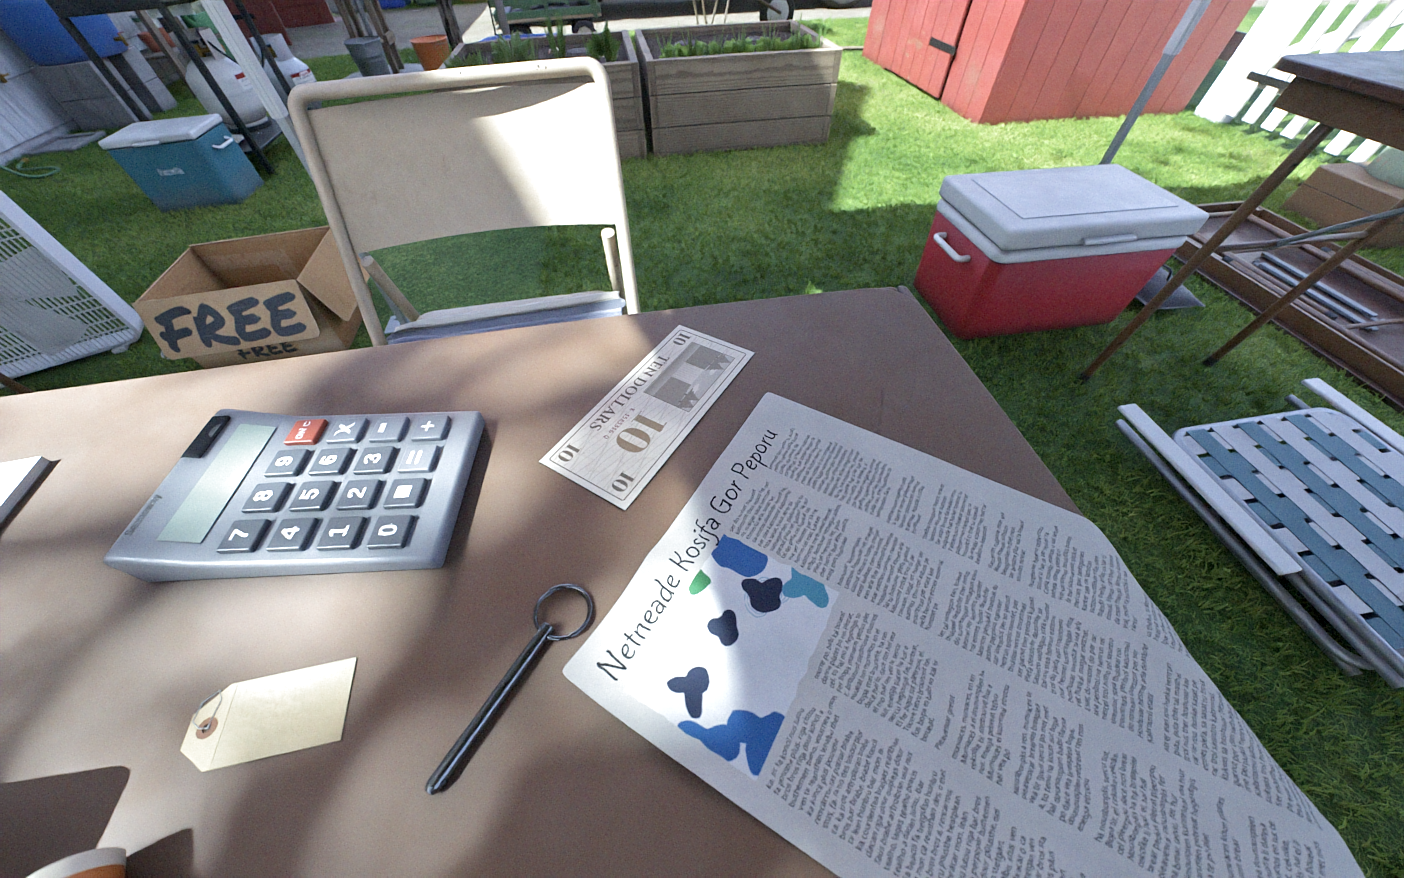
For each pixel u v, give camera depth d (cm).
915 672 20.1
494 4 370.0
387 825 17.2
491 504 26.2
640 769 18.2
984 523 24.6
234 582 23.5
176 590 23.3
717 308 37.2
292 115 62.0
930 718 18.8
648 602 22.4
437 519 24.2
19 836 17.0
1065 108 263.5
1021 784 17.4
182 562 22.1
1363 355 128.1
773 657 20.6
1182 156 234.4
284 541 22.9
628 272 76.3
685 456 28.0
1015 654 20.5
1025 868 16.0
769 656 20.7
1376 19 200.3
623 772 18.2
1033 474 26.6
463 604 22.6
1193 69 256.1
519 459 28.1
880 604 22.1
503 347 34.8
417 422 28.1
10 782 18.1
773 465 27.3
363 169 67.3
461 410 30.8
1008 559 23.3
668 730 18.9
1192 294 147.4
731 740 18.7
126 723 19.4
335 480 25.6
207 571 22.7
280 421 28.0
